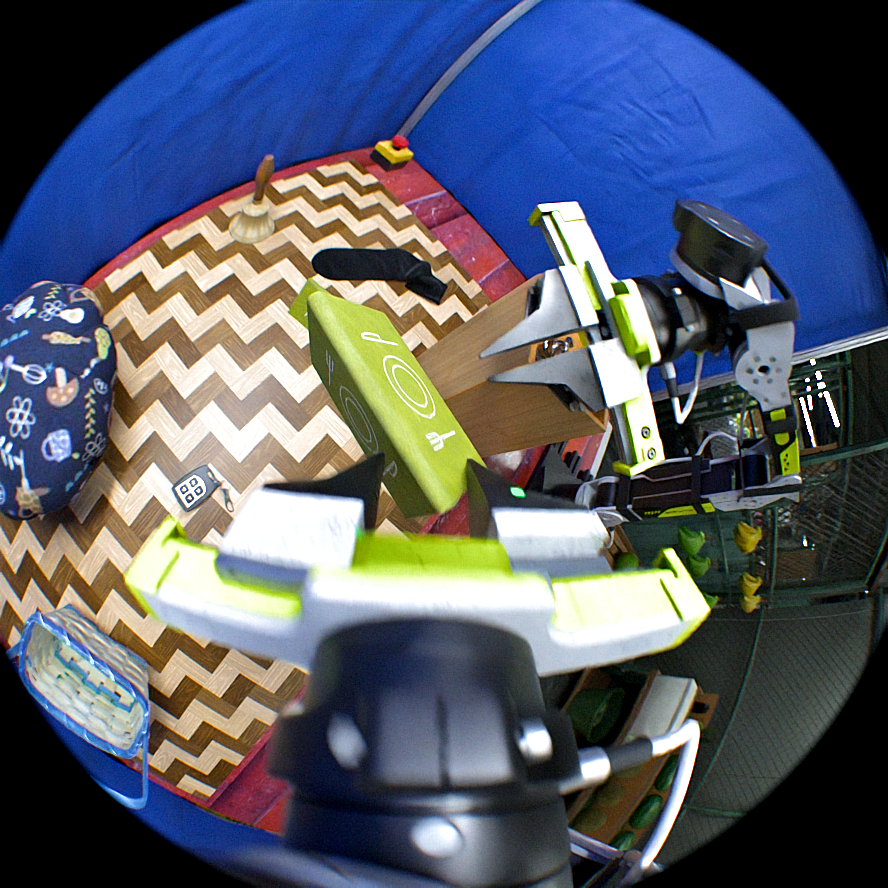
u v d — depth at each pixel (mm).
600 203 540
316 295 147
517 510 109
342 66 276
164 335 341
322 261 490
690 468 394
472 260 695
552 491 628
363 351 152
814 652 779
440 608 60
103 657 168
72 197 125
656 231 505
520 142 516
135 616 261
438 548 71
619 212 531
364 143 567
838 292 260
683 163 356
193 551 83
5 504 100
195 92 151
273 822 241
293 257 464
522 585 66
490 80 408
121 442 294
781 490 248
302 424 444
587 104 369
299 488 107
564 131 451
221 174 354
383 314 207
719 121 227
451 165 641
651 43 164
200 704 275
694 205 133
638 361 182
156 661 259
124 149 142
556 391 208
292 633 66
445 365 428
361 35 213
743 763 609
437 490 141
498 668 53
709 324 177
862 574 677
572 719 1486
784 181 216
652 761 980
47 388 137
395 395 154
